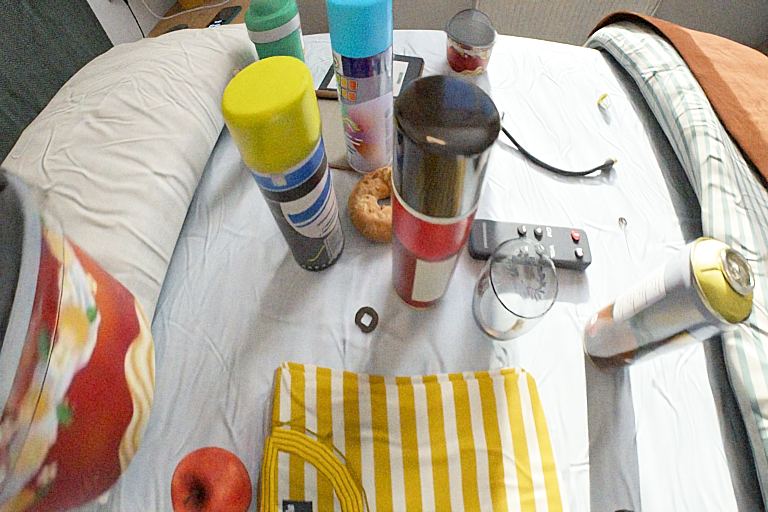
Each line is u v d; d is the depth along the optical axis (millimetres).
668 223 360
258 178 215
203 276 334
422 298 287
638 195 383
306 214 252
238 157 418
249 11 388
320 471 211
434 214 181
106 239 243
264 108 168
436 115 148
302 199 237
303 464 213
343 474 211
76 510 208
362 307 317
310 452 218
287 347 299
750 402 209
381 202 377
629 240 349
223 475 199
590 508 219
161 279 295
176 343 296
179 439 251
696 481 214
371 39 247
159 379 277
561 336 297
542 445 217
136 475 231
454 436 226
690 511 203
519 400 235
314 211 256
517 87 486
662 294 184
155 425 256
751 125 359
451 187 160
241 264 341
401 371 288
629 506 215
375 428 231
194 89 349
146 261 271
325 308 318
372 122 324
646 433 243
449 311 315
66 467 51
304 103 182
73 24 452
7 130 347
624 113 469
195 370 284
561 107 466
